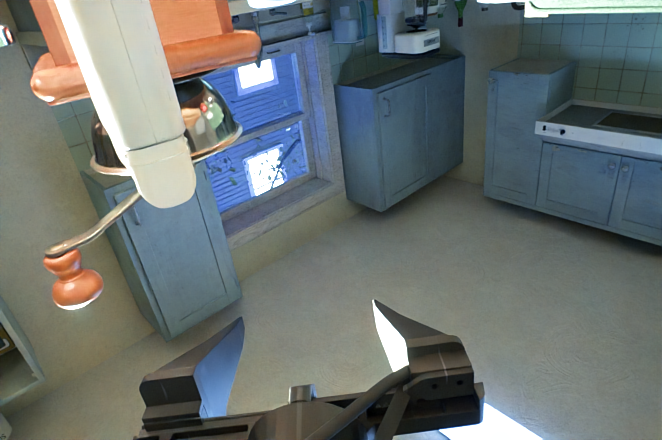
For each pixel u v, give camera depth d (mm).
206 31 247
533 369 1718
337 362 1875
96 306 1949
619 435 1446
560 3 587
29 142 1601
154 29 125
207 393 230
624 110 2243
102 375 1970
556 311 1971
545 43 2403
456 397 213
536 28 2405
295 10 2179
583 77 2333
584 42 2260
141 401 1816
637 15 2049
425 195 3090
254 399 1759
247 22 2025
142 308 2000
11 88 1519
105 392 1881
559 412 1546
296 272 2480
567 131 2085
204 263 1897
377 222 2849
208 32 248
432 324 2000
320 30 2325
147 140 132
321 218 2766
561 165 2307
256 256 2496
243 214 2507
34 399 1880
